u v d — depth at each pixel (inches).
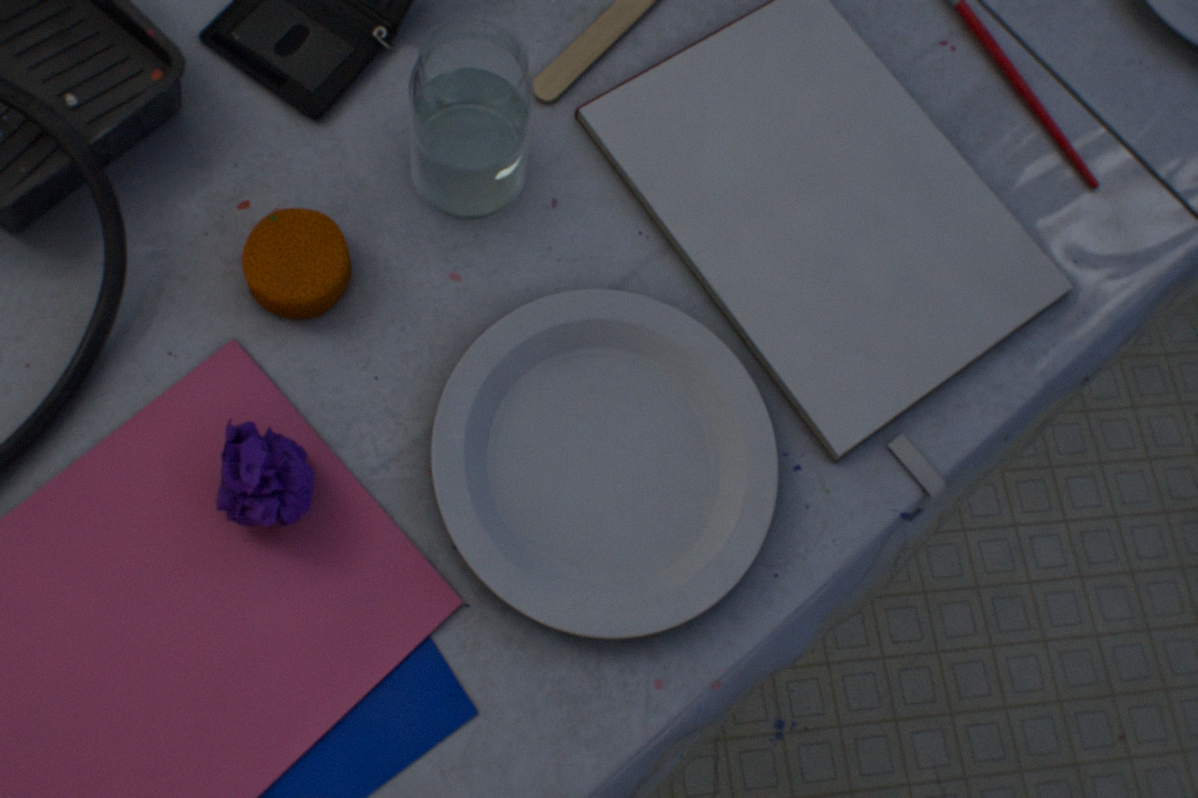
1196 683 60.25
